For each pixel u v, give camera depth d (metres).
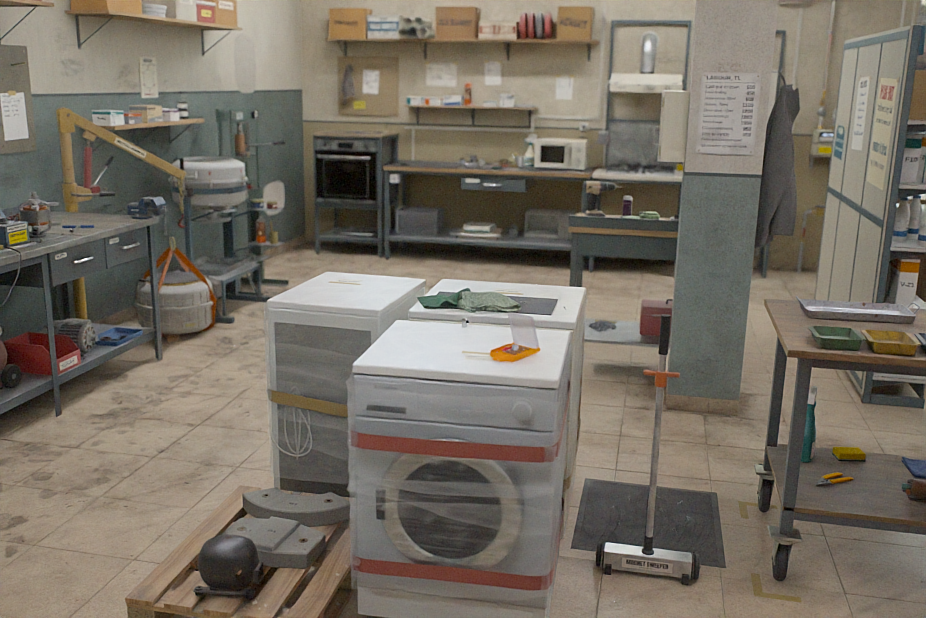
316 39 8.756
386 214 8.344
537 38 8.289
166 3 6.042
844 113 5.808
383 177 8.577
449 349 2.765
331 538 3.325
